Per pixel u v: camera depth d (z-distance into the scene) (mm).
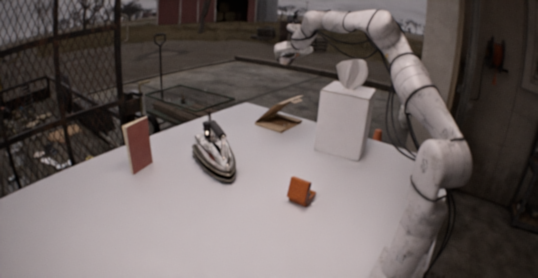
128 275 549
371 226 768
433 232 484
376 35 691
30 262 483
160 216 759
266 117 1483
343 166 1085
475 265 1418
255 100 4381
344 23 801
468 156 434
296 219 795
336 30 867
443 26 1415
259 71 6406
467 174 434
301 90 5075
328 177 1009
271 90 4956
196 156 1050
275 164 1076
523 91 1651
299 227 764
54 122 1082
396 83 599
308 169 1054
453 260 1503
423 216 474
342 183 975
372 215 814
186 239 689
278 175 1007
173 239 683
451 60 1455
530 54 1497
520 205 1646
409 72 567
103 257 580
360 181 990
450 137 487
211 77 5690
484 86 1892
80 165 954
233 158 1015
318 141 1174
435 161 437
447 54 1459
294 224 774
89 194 801
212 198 862
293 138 1297
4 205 637
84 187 831
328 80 6001
